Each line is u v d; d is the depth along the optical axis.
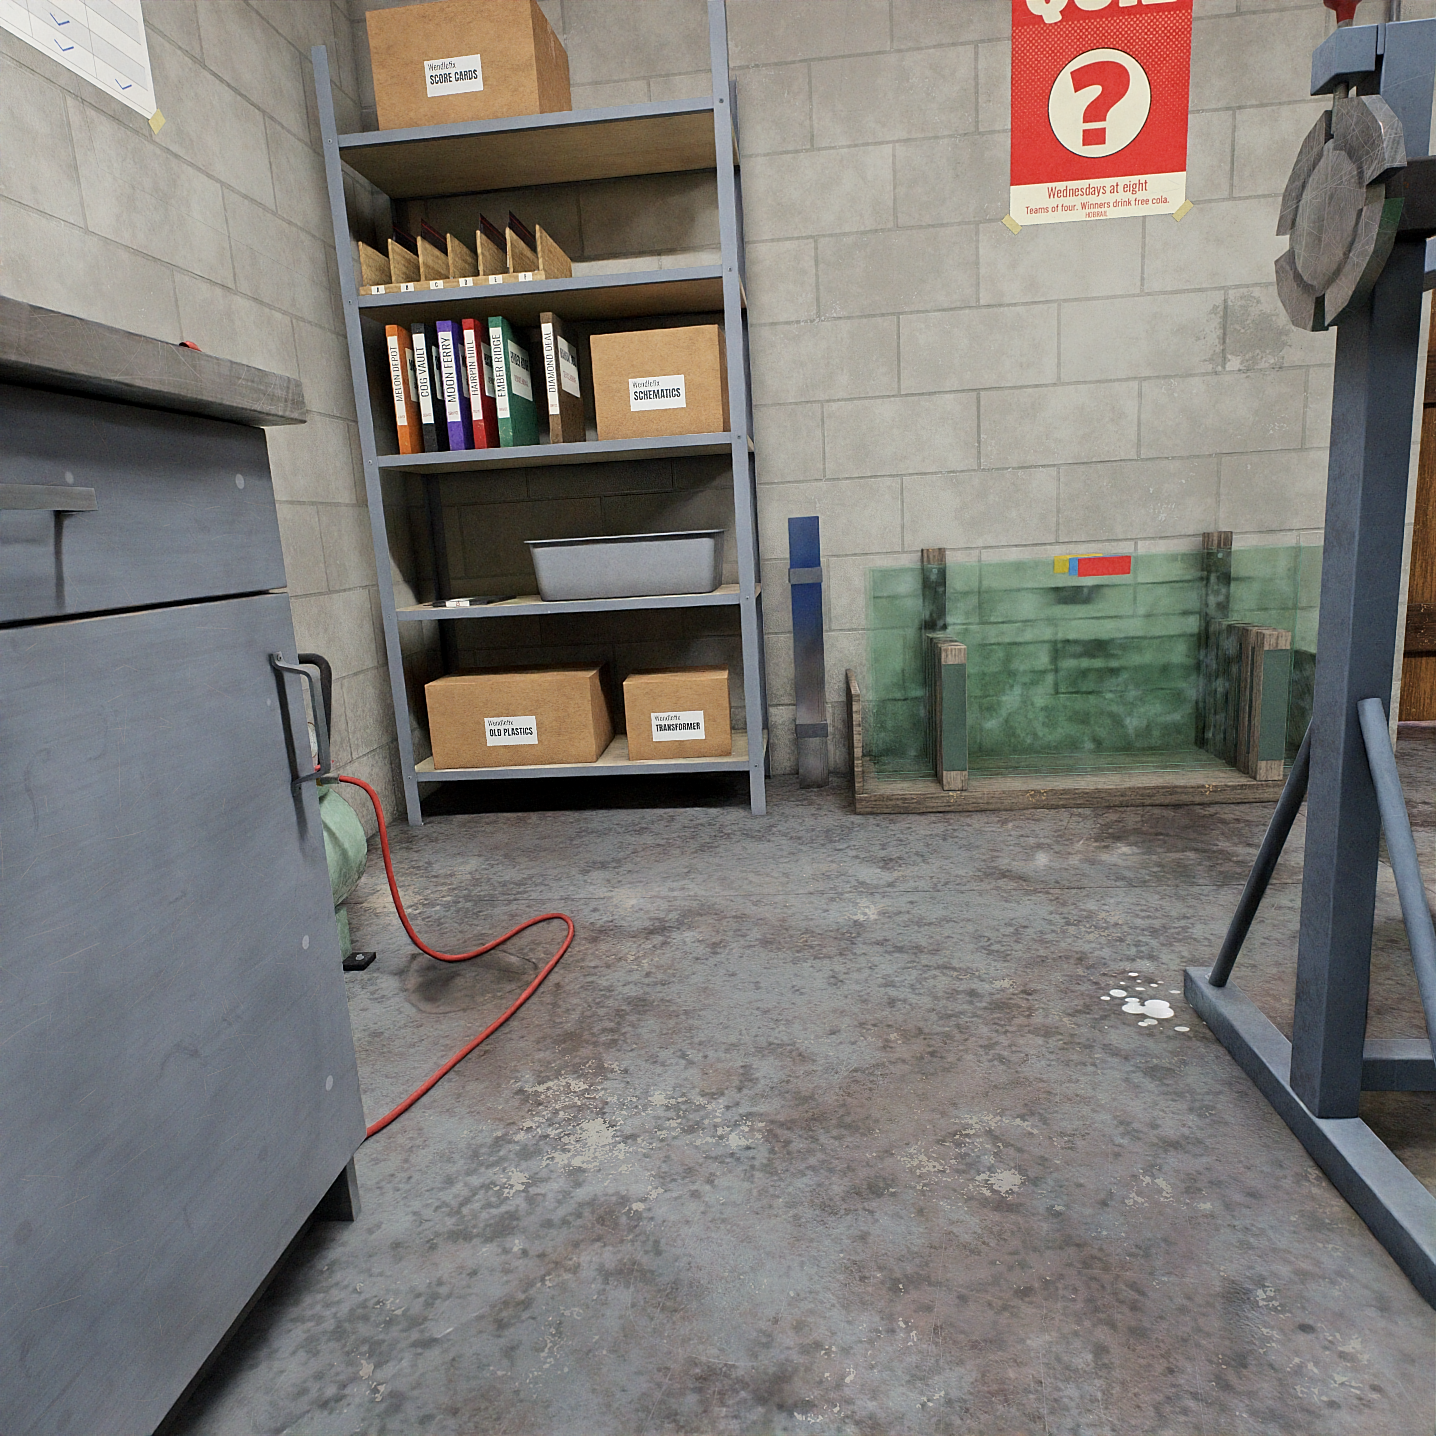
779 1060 1.279
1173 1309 0.848
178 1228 0.717
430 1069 1.308
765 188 2.434
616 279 2.153
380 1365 0.839
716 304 2.412
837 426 2.533
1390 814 0.893
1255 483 2.468
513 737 2.417
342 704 2.259
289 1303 0.914
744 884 1.916
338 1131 0.955
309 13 2.234
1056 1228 0.951
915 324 2.466
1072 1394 0.772
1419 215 0.835
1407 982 1.383
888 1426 0.754
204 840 0.765
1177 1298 0.859
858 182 2.412
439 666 2.762
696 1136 1.129
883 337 2.479
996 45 2.324
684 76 2.400
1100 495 2.507
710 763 2.356
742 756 2.391
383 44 2.139
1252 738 2.241
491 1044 1.363
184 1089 0.730
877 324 2.474
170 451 0.743
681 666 2.698
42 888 0.604
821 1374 0.804
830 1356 0.821
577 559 2.318
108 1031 0.655
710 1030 1.366
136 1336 0.670
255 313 1.962
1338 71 0.839
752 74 2.385
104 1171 0.646
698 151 2.306
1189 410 2.447
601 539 2.299
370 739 2.394
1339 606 0.939
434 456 2.268
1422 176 0.829
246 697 0.830
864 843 2.116
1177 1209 0.967
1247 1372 0.782
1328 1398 0.756
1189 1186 0.998
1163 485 2.489
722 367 2.246
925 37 2.335
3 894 0.575
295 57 2.162
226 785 0.797
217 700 0.789
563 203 2.484
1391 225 0.800
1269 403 2.427
